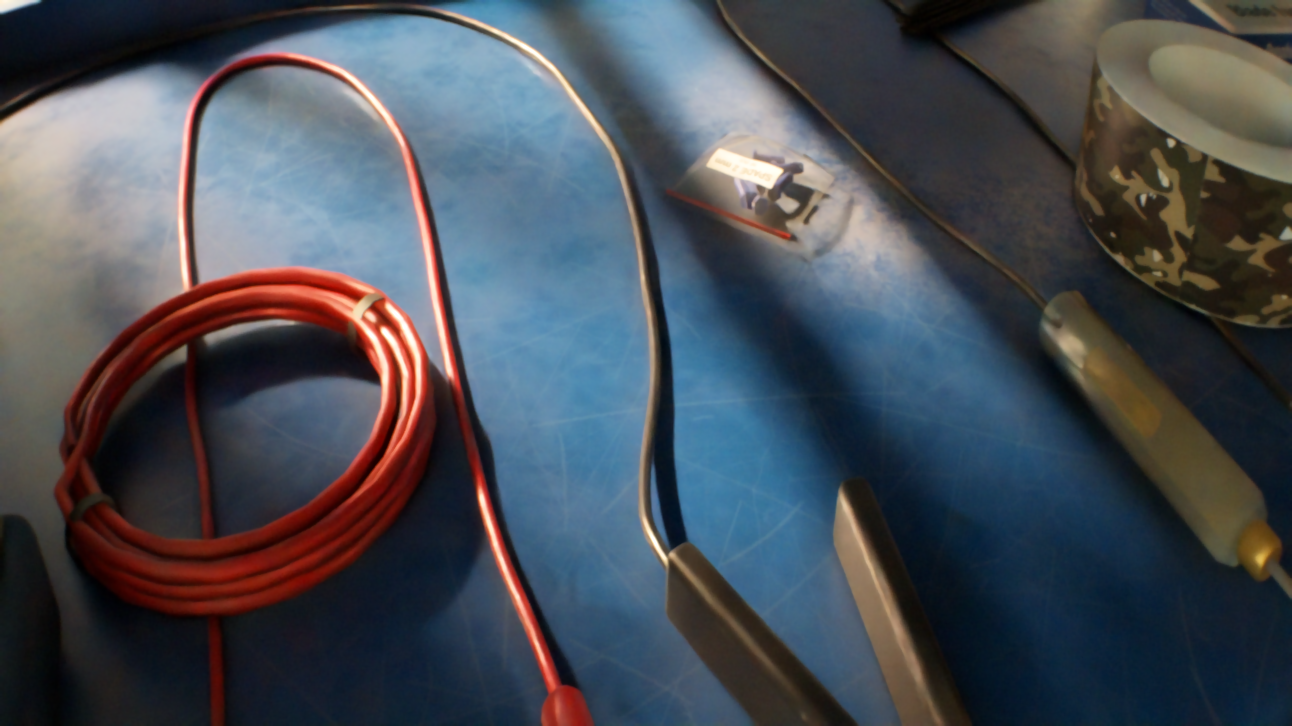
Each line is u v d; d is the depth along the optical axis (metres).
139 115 0.468
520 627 0.272
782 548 0.295
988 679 0.265
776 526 0.301
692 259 0.393
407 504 0.301
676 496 0.307
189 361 0.335
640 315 0.367
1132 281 0.397
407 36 0.528
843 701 0.259
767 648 0.246
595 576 0.285
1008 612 0.280
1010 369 0.355
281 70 0.500
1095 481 0.317
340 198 0.416
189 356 0.337
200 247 0.389
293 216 0.406
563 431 0.325
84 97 0.483
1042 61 0.540
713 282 0.383
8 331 0.349
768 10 0.564
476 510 0.300
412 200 0.416
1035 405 0.342
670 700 0.258
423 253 0.390
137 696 0.247
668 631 0.273
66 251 0.386
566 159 0.442
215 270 0.379
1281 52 0.472
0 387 0.327
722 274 0.387
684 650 0.269
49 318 0.355
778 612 0.279
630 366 0.348
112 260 0.382
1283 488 0.317
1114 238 0.398
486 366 0.345
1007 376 0.352
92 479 0.279
